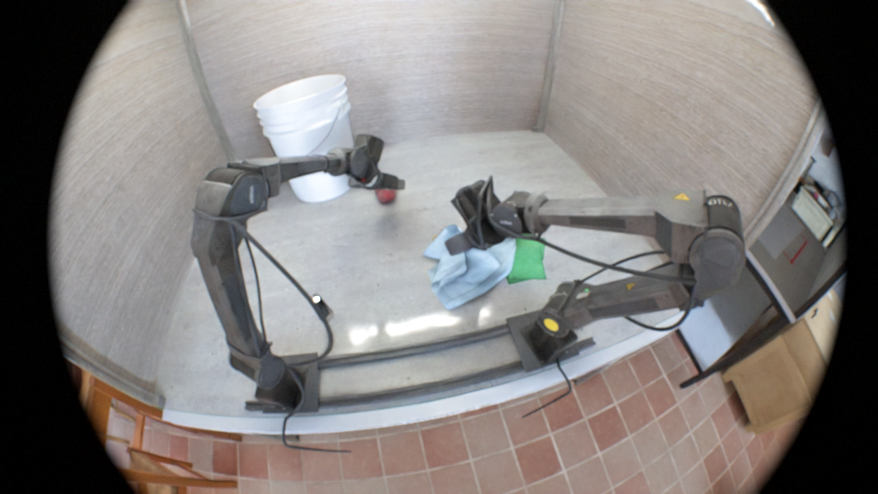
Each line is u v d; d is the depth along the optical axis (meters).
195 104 0.699
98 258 0.302
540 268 0.681
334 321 0.584
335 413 0.445
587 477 0.868
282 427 0.386
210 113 0.795
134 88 0.376
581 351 0.527
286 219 0.826
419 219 0.815
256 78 0.797
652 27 0.494
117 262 0.366
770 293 0.601
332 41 0.794
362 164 0.542
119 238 0.380
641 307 0.288
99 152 0.292
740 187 0.400
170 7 0.404
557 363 0.481
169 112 0.561
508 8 0.821
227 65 0.713
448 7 0.792
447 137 1.193
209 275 0.263
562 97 1.031
